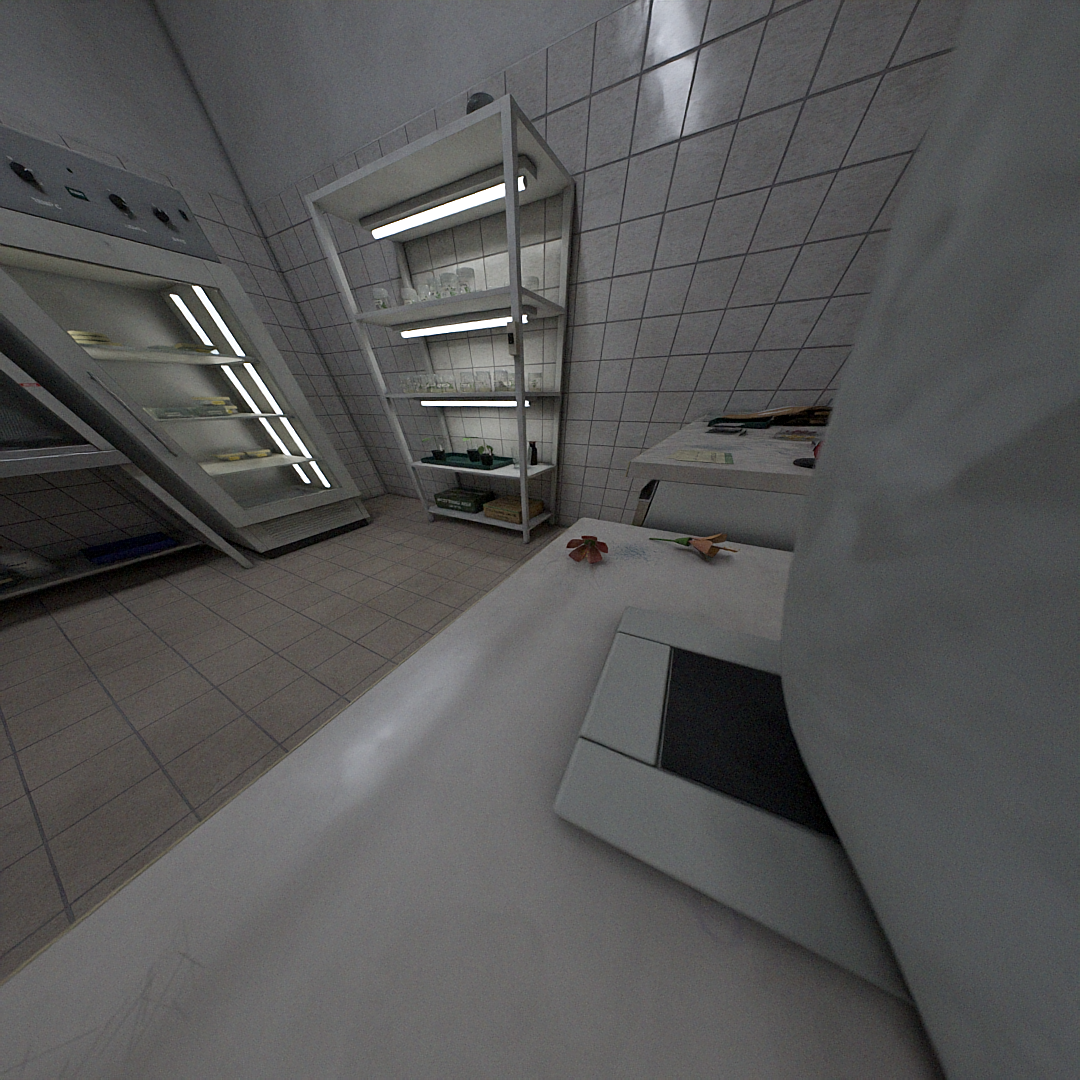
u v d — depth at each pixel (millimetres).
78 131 1069
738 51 691
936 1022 55
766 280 910
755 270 906
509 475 1491
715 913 112
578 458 1635
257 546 1554
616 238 987
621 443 1469
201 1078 86
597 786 130
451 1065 87
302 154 1212
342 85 1021
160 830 621
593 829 117
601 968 102
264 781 152
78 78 1035
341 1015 94
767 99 715
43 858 584
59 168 795
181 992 98
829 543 51
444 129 747
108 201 867
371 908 114
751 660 191
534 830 134
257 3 974
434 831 134
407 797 146
